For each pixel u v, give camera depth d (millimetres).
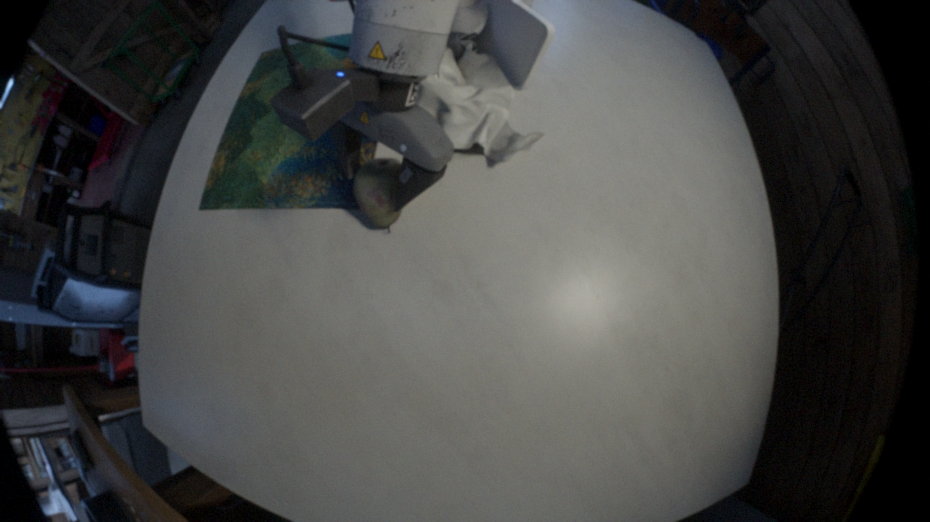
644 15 451
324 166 361
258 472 285
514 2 243
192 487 268
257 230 349
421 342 323
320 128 146
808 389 377
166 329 322
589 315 325
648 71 405
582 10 437
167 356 313
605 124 375
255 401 307
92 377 676
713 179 362
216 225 352
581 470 288
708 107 395
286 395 310
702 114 390
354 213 351
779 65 457
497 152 343
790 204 593
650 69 406
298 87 134
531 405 307
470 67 346
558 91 385
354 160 289
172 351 315
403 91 192
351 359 319
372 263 339
